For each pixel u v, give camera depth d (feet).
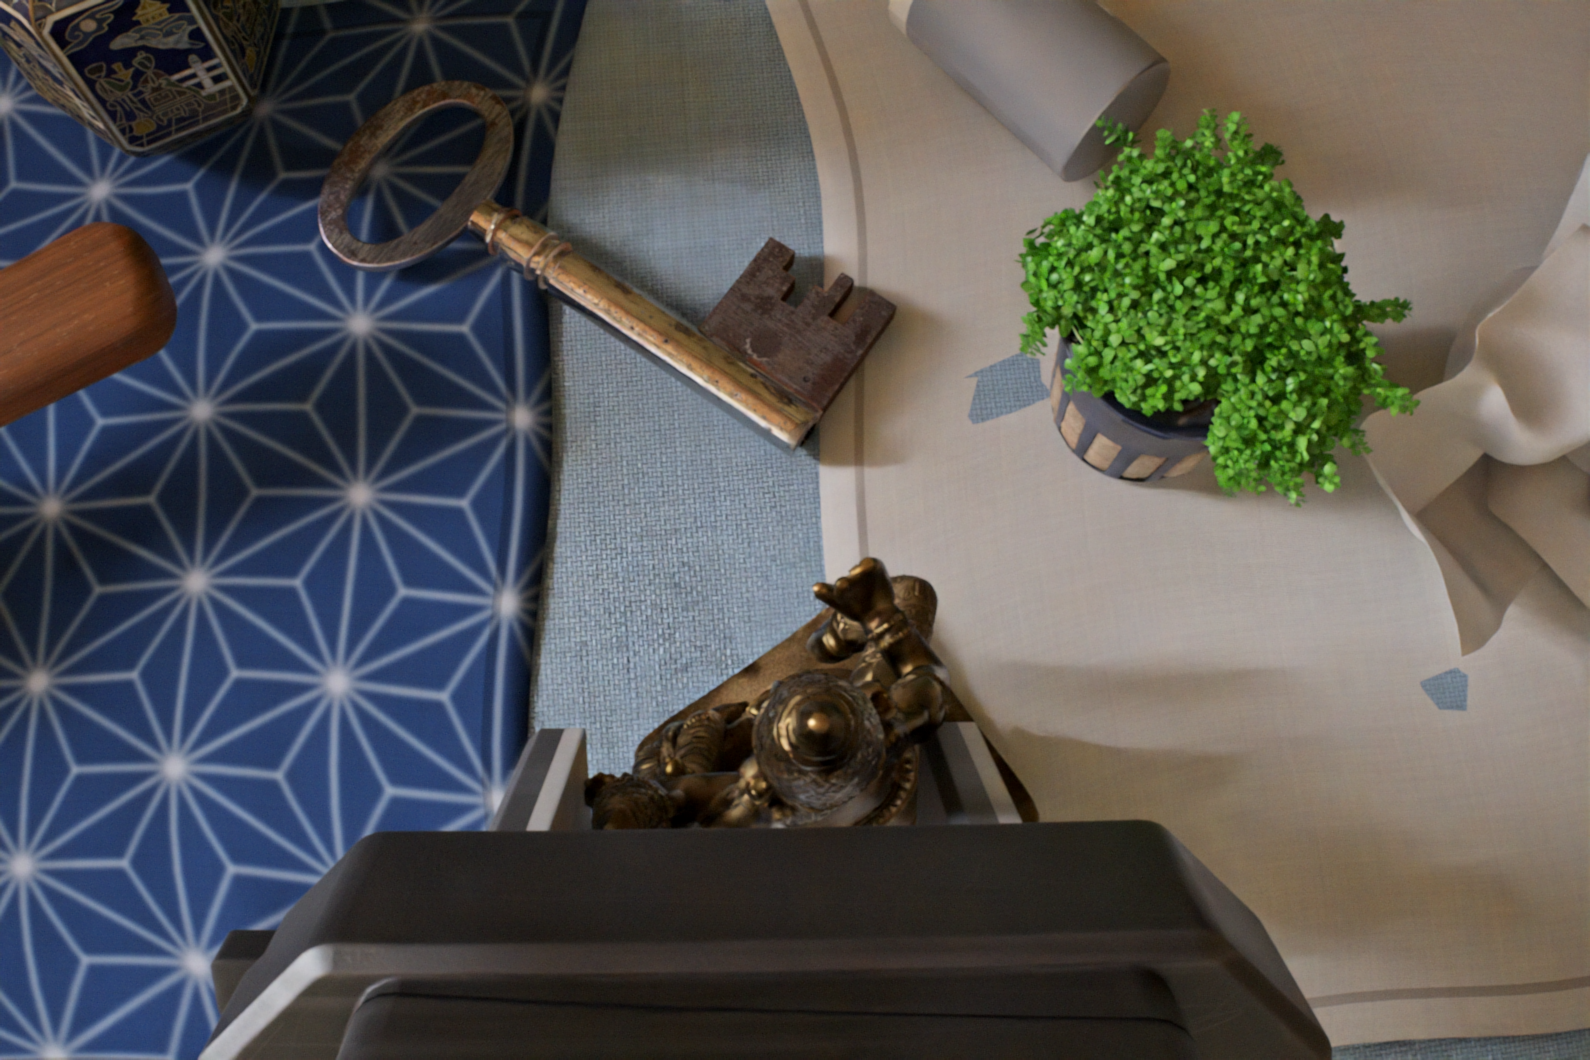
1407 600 0.960
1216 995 0.443
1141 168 0.869
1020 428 0.992
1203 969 0.439
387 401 0.987
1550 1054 0.877
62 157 1.039
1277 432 0.814
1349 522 0.974
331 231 0.993
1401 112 1.069
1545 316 0.837
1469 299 1.024
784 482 0.980
